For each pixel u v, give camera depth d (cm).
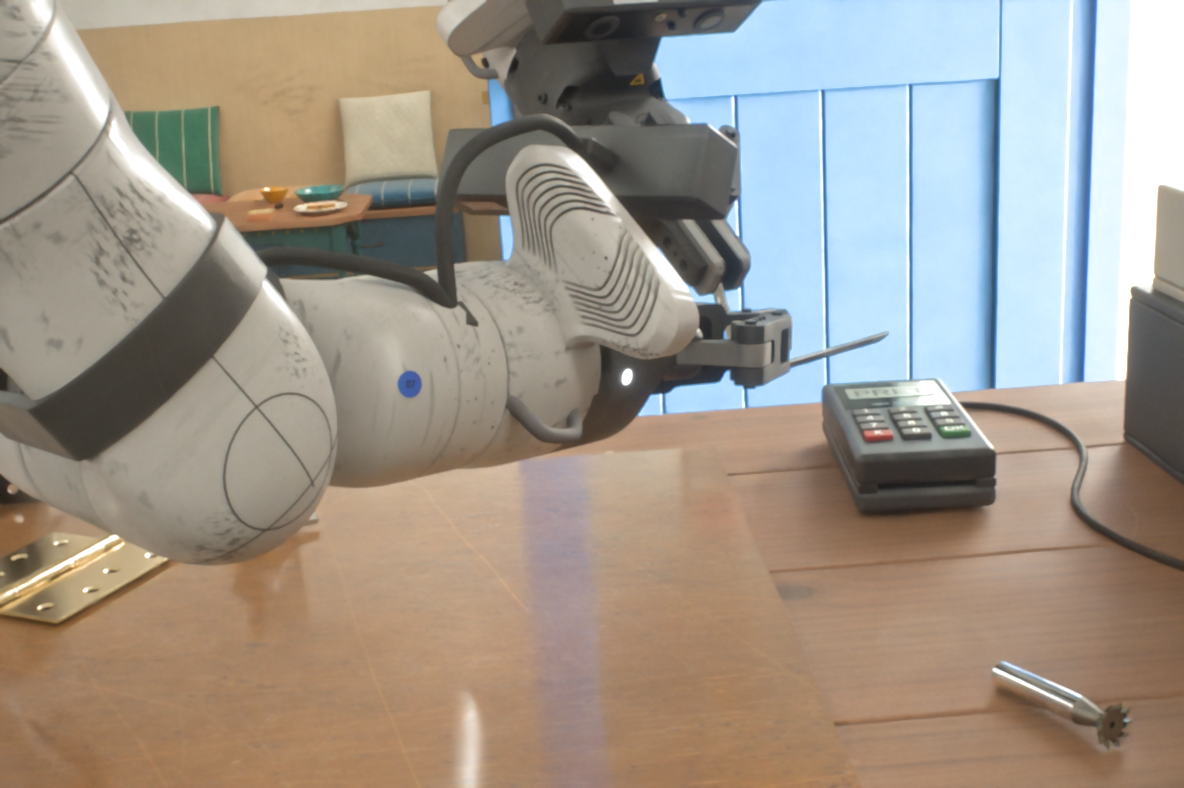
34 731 65.4
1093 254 234.0
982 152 226.5
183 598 78.9
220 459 36.0
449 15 73.5
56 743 64.3
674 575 77.7
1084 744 59.3
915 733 60.9
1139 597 72.1
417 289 46.3
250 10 610.5
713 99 224.0
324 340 44.4
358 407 44.1
